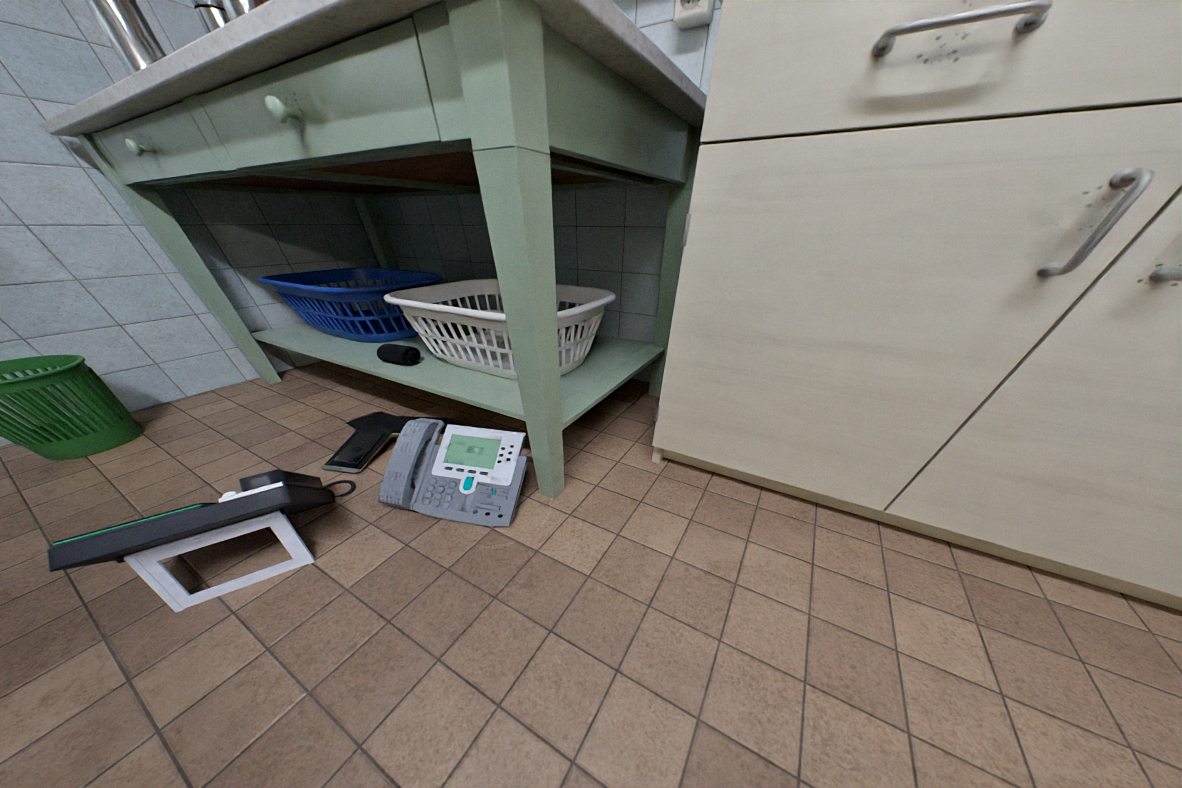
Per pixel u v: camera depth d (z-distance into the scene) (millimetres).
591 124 432
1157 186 296
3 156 750
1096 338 362
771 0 337
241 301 1145
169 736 380
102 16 594
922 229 377
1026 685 425
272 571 550
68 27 761
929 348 433
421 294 877
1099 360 370
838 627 485
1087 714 400
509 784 349
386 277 1241
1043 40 283
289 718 394
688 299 541
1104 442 406
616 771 357
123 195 842
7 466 796
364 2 300
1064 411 407
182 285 1026
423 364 890
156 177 724
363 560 579
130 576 551
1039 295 364
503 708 403
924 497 543
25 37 728
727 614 501
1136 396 372
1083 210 321
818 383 521
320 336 1104
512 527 642
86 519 656
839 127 363
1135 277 328
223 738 379
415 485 675
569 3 300
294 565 564
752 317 512
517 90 311
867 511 658
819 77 350
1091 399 390
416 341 1061
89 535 428
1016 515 495
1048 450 435
